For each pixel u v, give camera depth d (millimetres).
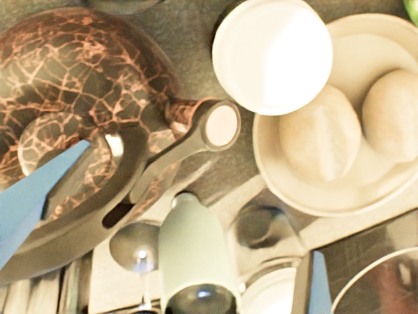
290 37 289
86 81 295
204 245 367
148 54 328
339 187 478
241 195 479
